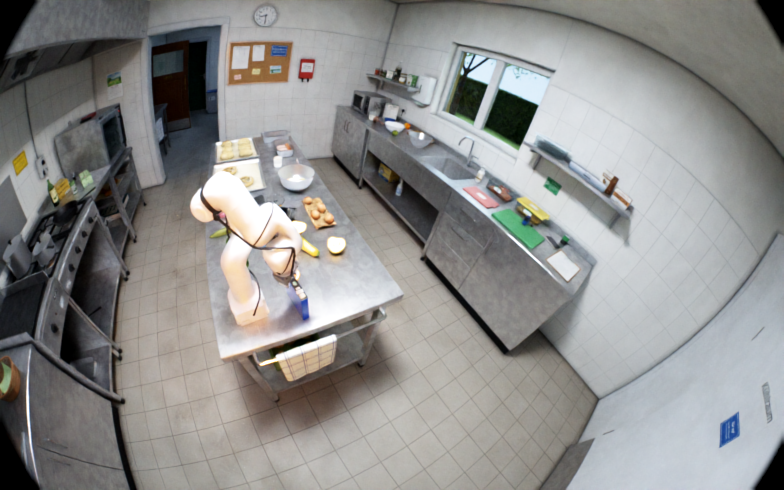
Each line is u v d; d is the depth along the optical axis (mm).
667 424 525
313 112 3211
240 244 647
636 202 1246
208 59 4056
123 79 1221
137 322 1177
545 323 2110
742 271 493
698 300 848
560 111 1565
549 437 1322
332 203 1385
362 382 1498
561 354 1978
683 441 325
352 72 3076
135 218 1855
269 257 596
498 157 2196
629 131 1151
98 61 793
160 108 2430
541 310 1498
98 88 1004
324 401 1333
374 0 2370
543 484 1011
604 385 1565
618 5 581
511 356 1888
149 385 924
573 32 1180
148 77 1473
